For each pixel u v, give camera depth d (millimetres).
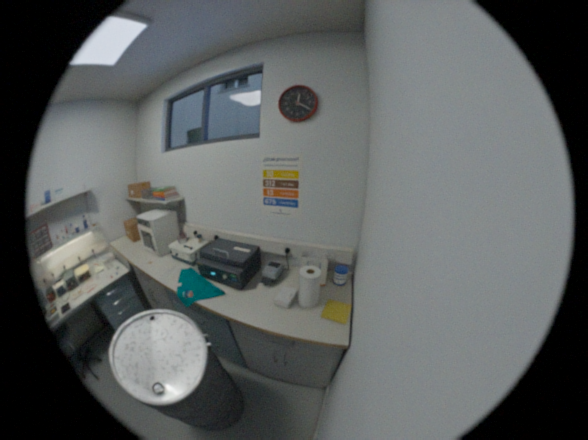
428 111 200
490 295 71
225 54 961
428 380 98
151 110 1291
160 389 308
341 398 441
